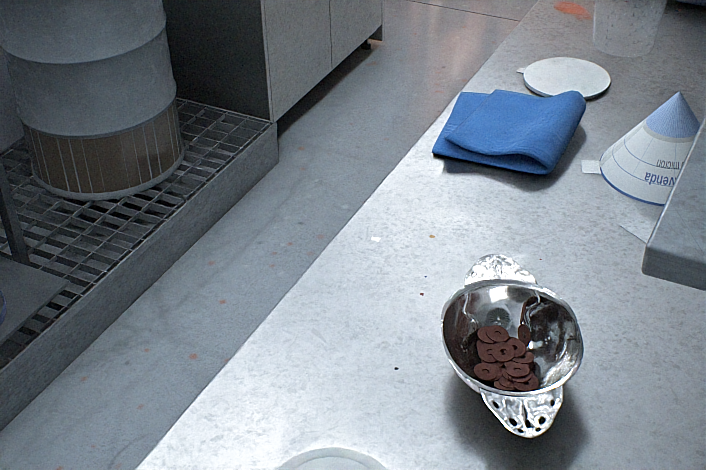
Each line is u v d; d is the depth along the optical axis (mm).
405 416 876
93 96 2343
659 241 413
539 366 916
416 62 3352
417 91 3192
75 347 2230
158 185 2590
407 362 929
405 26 3575
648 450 839
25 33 2259
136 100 2404
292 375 919
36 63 2295
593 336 952
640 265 1036
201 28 2798
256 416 880
